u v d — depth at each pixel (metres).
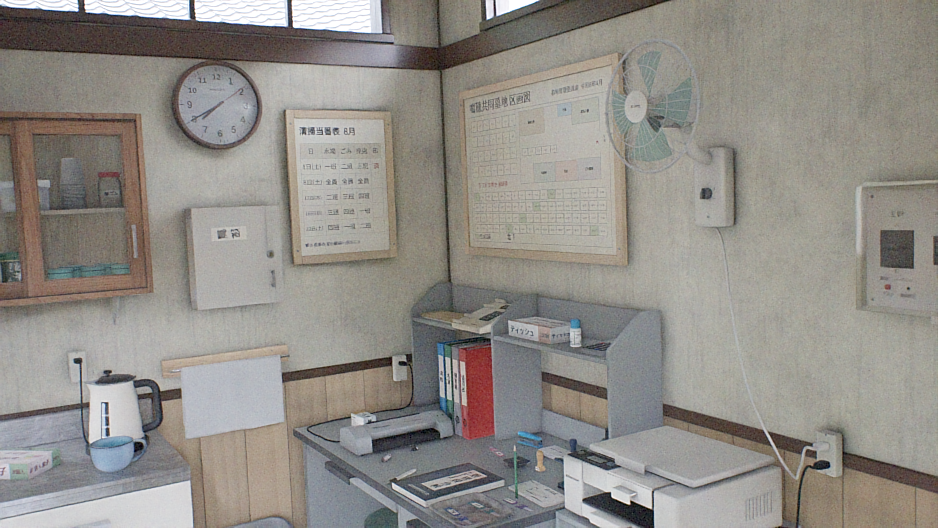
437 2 3.303
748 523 1.911
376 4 3.193
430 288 3.340
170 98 2.787
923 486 1.732
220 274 2.798
